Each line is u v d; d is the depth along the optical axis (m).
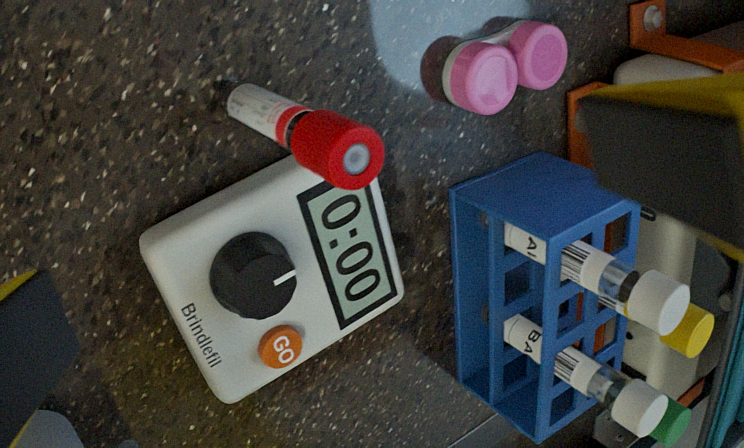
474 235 0.309
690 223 0.058
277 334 0.237
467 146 0.292
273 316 0.238
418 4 0.251
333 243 0.241
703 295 0.339
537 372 0.338
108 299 0.223
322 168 0.162
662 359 0.363
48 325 0.073
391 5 0.244
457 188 0.292
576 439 0.459
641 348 0.370
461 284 0.316
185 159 0.221
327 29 0.233
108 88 0.197
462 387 0.354
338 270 0.246
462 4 0.262
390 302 0.269
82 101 0.194
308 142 0.166
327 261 0.242
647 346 0.365
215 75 0.216
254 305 0.215
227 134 0.227
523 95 0.300
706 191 0.053
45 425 0.208
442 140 0.282
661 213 0.063
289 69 0.231
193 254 0.211
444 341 0.331
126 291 0.226
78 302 0.217
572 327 0.282
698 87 0.054
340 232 0.241
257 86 0.227
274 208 0.222
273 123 0.184
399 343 0.313
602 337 0.393
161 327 0.239
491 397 0.324
